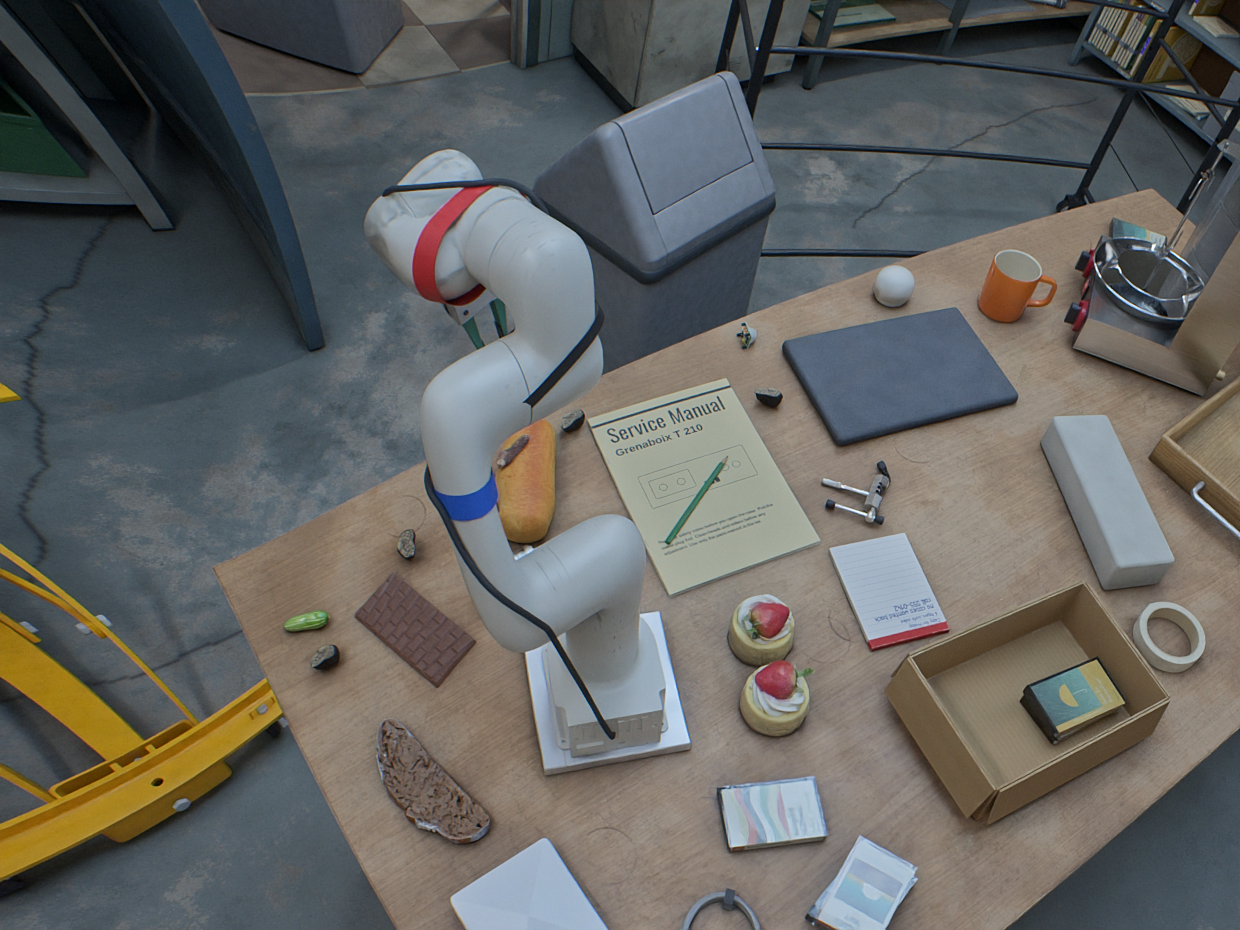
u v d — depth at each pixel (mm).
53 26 2064
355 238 2238
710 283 1929
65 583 1592
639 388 1371
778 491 1366
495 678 1094
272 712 1546
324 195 2267
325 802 1604
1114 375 1731
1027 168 3381
